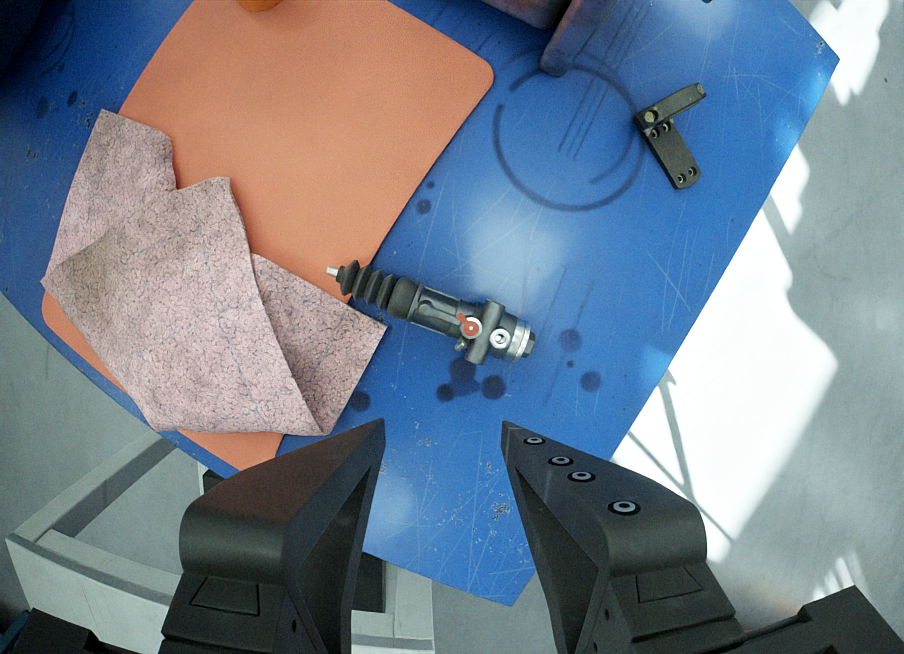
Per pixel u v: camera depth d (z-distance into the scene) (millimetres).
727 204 285
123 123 143
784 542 1444
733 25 266
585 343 266
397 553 245
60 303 132
